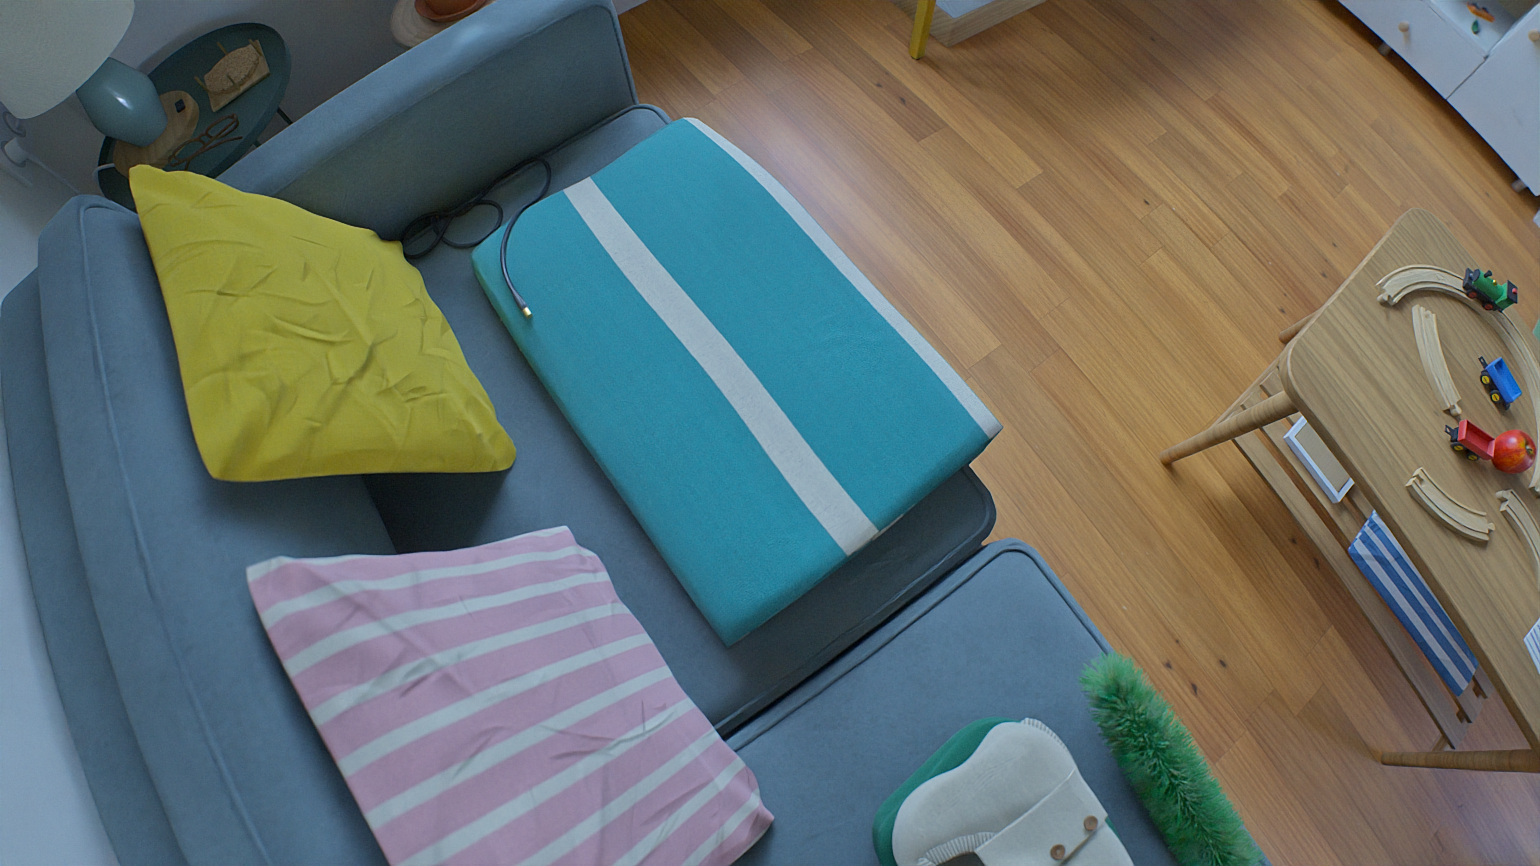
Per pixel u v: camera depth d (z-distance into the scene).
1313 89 1.557
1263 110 1.524
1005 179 1.444
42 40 0.604
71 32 0.631
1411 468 0.754
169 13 0.951
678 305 0.827
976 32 1.593
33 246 0.701
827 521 0.729
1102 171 1.452
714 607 0.714
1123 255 1.377
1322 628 1.104
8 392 0.496
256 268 0.572
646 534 0.780
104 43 0.678
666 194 0.883
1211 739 1.053
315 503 0.605
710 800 0.585
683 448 0.754
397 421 0.643
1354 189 1.442
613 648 0.622
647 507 0.749
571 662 0.560
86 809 0.403
